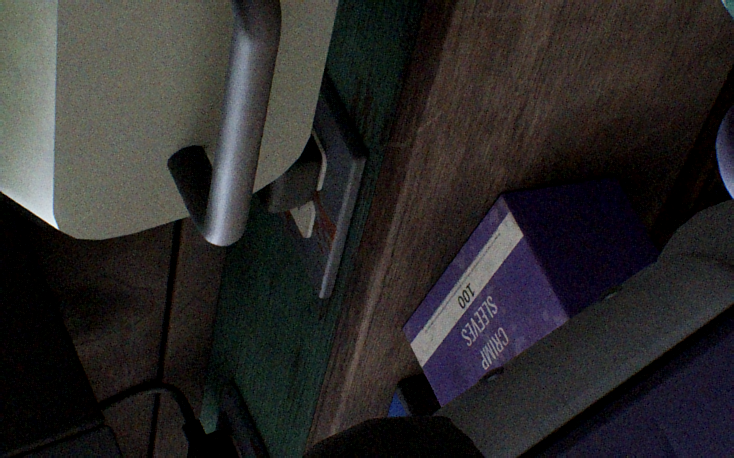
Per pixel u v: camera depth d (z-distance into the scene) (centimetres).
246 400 113.0
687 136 84.3
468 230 82.8
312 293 96.0
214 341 115.7
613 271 81.0
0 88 66.3
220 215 66.6
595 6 71.7
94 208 70.7
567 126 78.7
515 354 81.7
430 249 82.8
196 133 69.4
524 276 80.5
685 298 15.0
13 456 84.5
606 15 72.6
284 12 65.4
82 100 64.7
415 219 79.9
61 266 101.9
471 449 14.4
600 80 76.6
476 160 77.8
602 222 82.4
